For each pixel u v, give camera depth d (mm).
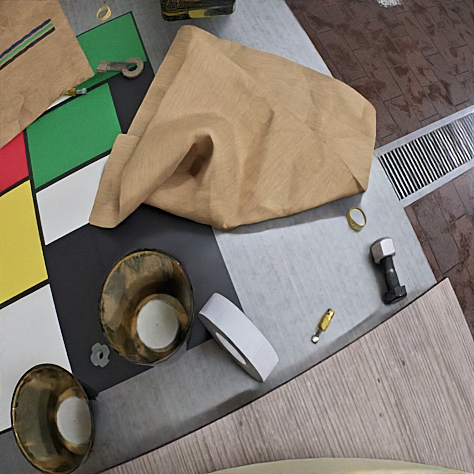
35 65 466
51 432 324
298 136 418
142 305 377
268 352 313
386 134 1479
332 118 452
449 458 318
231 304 316
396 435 325
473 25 1748
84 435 325
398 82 1566
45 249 393
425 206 1395
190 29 476
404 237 414
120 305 341
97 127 439
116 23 490
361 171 429
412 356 348
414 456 319
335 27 1640
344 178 396
